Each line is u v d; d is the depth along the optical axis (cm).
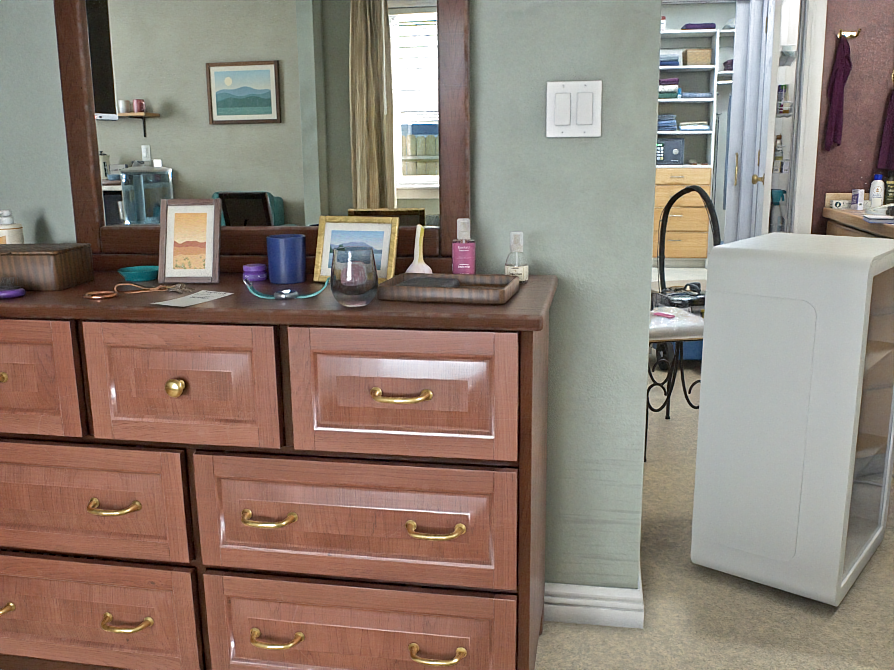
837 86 409.7
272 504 154.9
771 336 199.8
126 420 156.5
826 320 191.4
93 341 154.2
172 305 150.2
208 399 152.6
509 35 177.1
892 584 216.9
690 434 334.4
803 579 205.4
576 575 200.9
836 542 198.6
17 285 163.5
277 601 159.9
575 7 173.6
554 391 192.1
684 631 197.7
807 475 200.4
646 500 272.3
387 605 155.1
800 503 202.7
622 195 180.1
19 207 206.2
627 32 172.9
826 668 182.2
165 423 155.2
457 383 143.5
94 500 161.1
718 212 817.7
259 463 153.5
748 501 210.7
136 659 168.1
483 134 182.5
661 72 799.4
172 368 152.7
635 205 180.1
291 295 155.7
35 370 157.9
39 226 206.3
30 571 168.1
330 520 153.5
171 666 166.9
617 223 181.6
